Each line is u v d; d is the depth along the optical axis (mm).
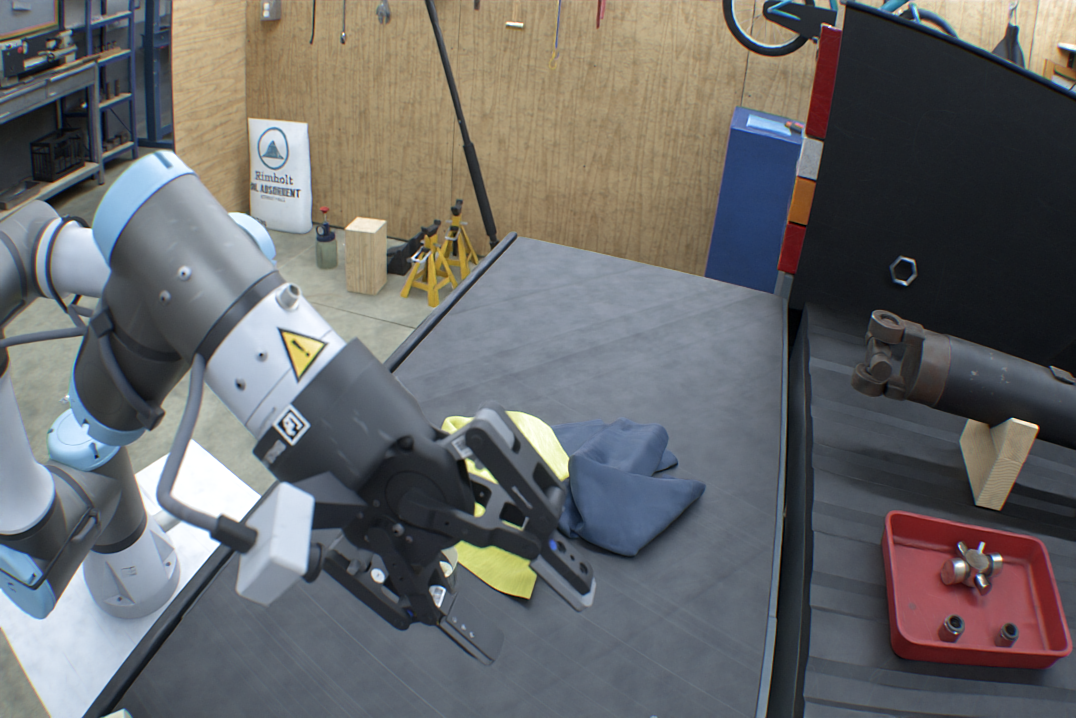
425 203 3358
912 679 542
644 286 1165
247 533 260
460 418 781
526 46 2847
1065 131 870
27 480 457
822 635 590
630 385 915
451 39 2928
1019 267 1019
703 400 900
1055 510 746
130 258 285
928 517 679
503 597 613
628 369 946
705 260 3052
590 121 2923
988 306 1075
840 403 921
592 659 563
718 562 666
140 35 4383
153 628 524
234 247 303
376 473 325
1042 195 942
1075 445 691
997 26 2097
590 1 2671
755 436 843
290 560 249
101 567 613
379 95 3160
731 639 587
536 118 2991
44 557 474
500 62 2916
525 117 3004
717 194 2896
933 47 914
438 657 552
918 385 739
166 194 289
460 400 856
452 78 2703
